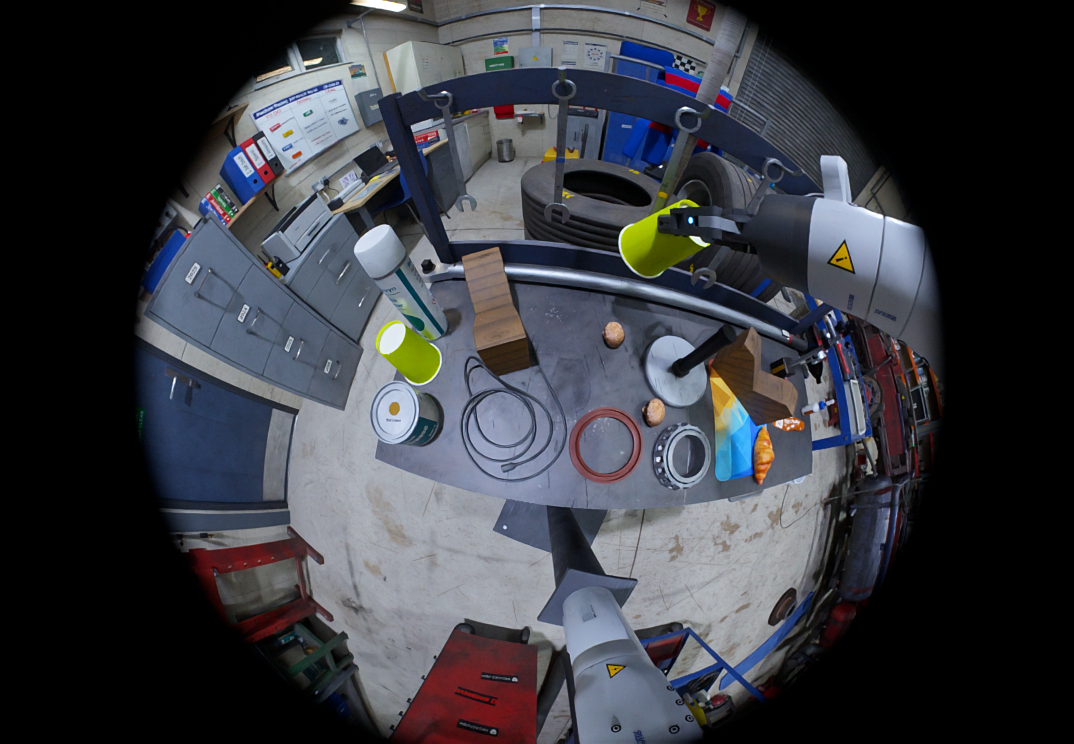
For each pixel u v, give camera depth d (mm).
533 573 791
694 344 411
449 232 1672
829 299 53
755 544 700
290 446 938
